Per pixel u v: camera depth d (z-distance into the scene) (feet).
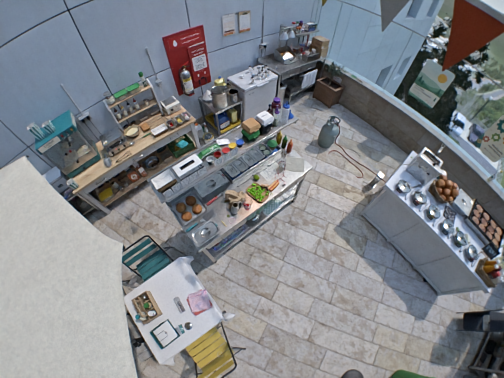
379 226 8.826
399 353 6.398
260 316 7.425
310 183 10.408
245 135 5.792
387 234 8.632
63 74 5.646
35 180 2.204
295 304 7.638
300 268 8.351
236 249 8.756
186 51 8.325
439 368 5.810
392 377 5.882
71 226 1.884
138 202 9.818
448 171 9.740
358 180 10.529
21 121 5.494
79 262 1.623
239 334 7.082
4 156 5.658
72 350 1.234
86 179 7.408
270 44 11.026
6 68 4.046
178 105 9.067
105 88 7.194
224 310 7.526
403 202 6.898
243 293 7.863
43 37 4.331
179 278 5.888
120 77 7.309
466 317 6.422
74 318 1.374
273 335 7.063
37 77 5.025
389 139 12.155
